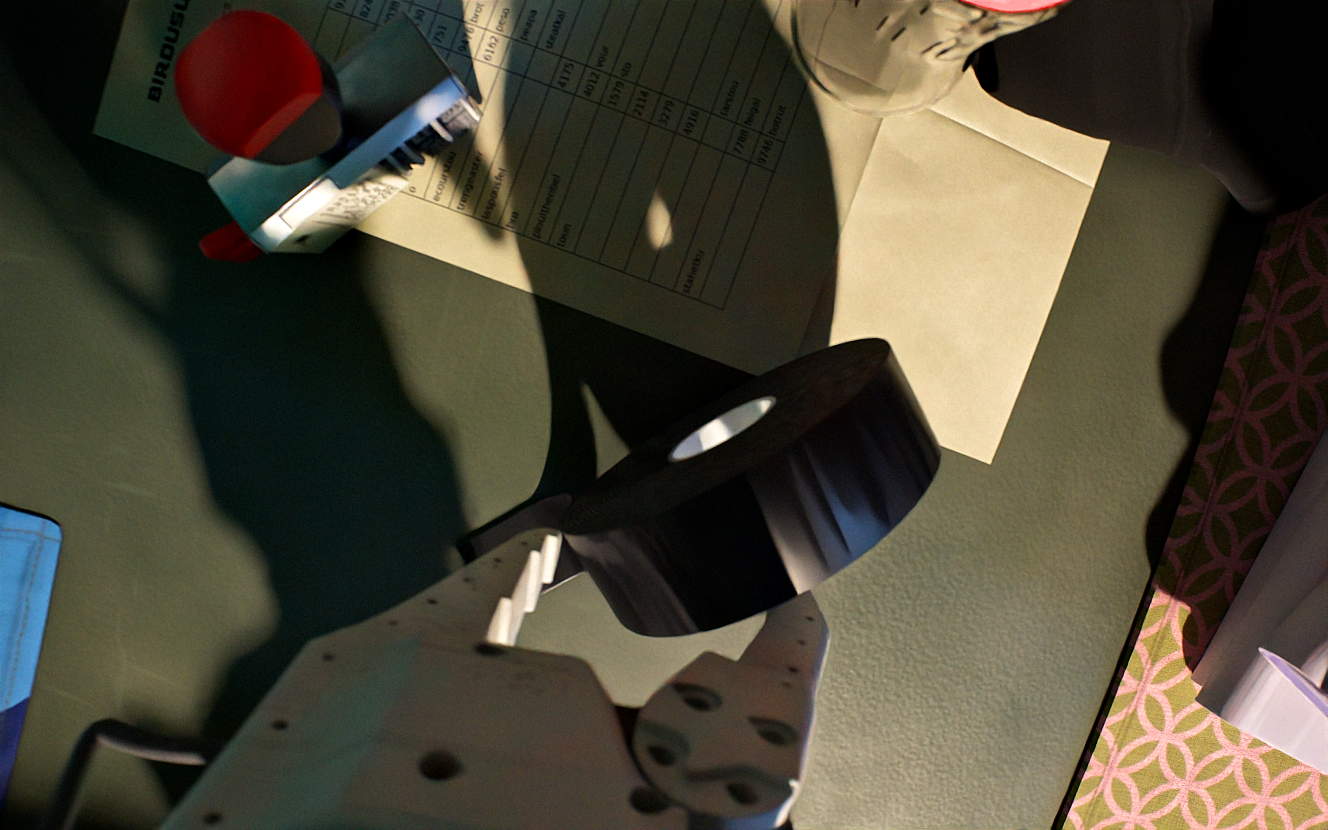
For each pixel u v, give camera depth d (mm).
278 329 192
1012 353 207
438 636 87
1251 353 210
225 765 68
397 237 191
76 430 191
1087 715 226
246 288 190
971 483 212
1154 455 215
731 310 200
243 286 190
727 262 198
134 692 202
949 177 200
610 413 202
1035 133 200
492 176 191
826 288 201
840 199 198
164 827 61
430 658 80
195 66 112
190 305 190
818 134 196
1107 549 218
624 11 188
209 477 196
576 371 200
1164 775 228
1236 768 229
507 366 198
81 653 199
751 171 196
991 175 200
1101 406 212
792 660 119
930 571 214
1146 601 221
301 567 201
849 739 220
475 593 119
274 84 114
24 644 197
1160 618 219
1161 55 181
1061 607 219
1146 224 206
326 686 81
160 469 194
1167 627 220
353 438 197
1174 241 207
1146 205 205
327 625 204
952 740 223
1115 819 228
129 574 198
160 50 180
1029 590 218
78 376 190
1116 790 227
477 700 75
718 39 191
